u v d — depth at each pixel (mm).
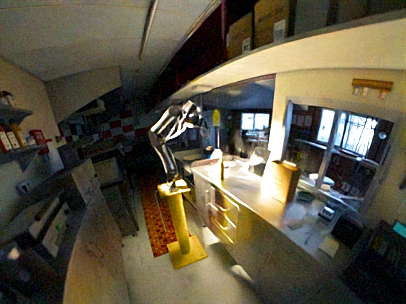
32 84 562
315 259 550
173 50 1090
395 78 256
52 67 597
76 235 559
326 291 554
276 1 257
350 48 256
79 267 520
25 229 311
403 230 357
